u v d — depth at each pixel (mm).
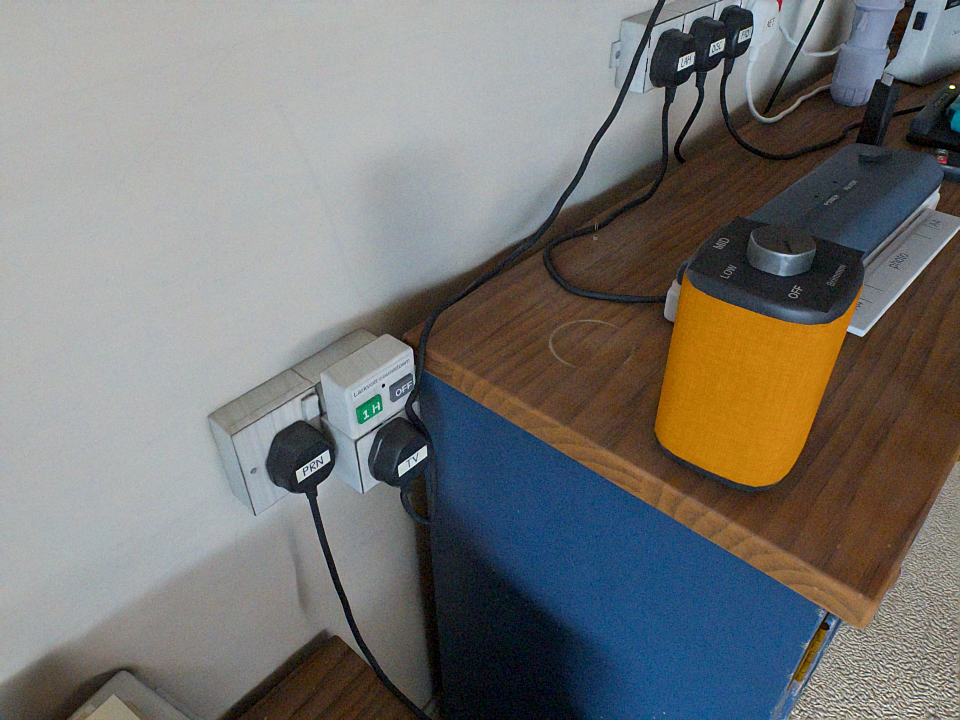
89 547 492
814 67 1143
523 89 634
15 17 338
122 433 474
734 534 438
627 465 476
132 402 470
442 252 643
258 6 424
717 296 388
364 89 505
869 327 536
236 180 460
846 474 466
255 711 681
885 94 811
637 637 584
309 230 521
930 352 565
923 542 1375
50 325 410
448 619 830
